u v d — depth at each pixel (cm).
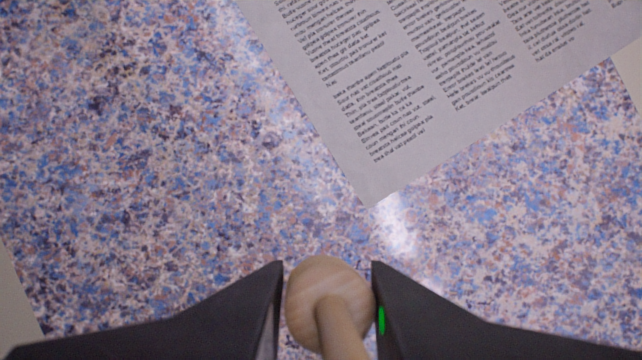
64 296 23.0
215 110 23.6
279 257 23.3
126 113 23.5
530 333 8.5
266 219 23.4
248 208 23.4
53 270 23.0
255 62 23.8
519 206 23.6
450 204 23.6
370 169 23.5
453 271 23.4
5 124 23.4
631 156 23.9
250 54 23.8
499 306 23.3
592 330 23.4
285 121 23.6
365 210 23.5
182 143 23.5
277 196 23.4
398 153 23.6
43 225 23.1
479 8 24.1
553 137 23.9
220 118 23.6
